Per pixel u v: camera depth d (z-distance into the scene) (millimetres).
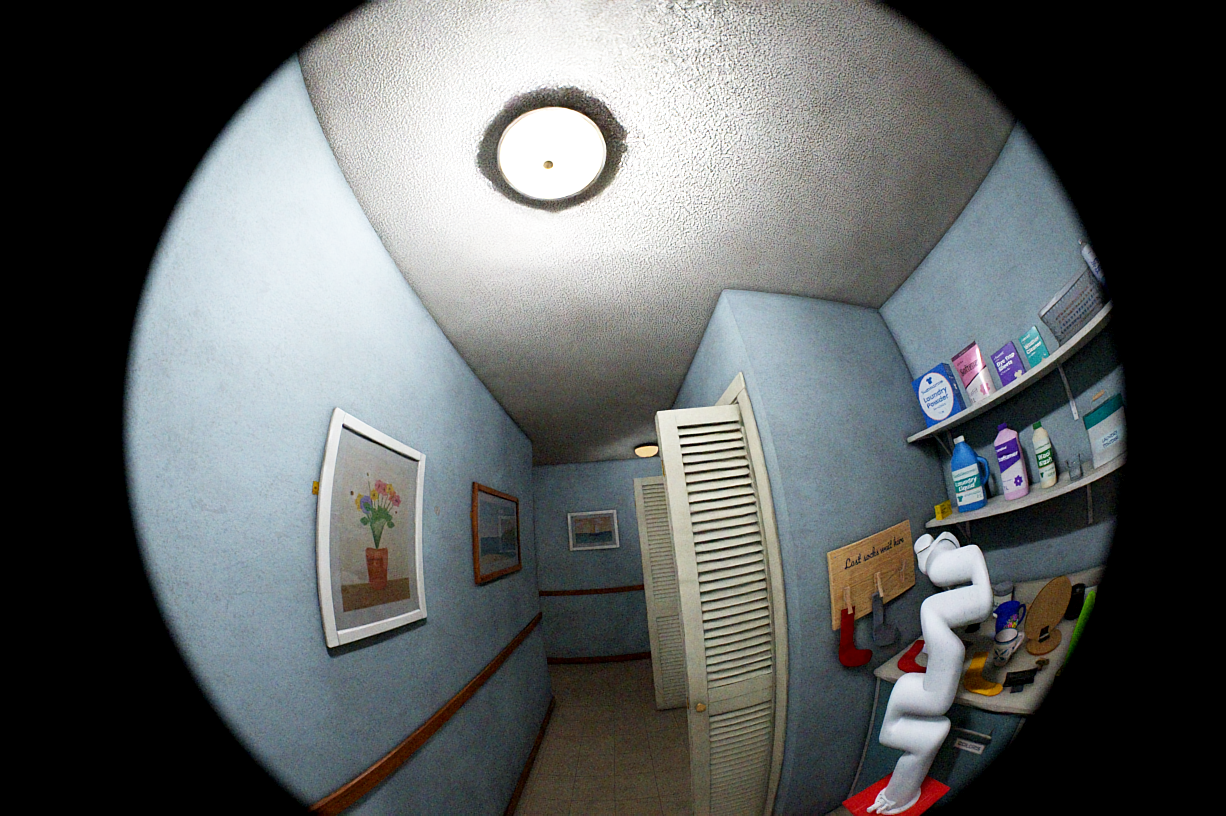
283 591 245
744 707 637
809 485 773
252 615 143
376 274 613
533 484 3347
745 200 662
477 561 1173
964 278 543
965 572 282
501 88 308
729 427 997
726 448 1034
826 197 600
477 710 763
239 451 212
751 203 670
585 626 2785
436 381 1034
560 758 1019
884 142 342
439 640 741
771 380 897
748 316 994
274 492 291
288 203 211
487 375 1457
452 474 1118
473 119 364
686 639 748
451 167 469
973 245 434
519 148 424
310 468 406
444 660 720
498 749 737
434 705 548
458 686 727
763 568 822
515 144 417
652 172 587
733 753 565
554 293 994
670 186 630
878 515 738
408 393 840
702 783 501
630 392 1840
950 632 215
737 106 384
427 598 760
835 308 1062
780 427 837
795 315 1017
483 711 799
